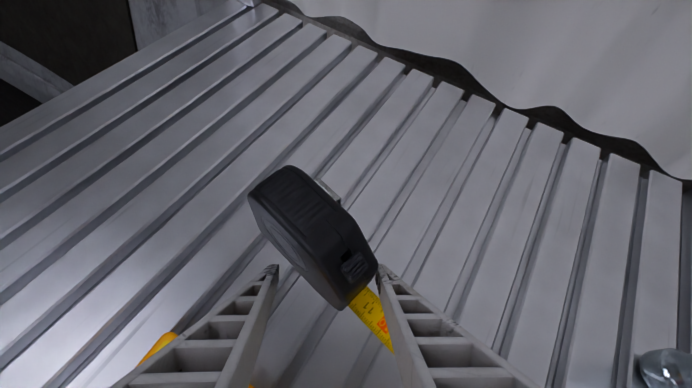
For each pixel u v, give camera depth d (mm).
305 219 128
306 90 365
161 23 741
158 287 241
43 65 1122
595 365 224
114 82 334
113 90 333
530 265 266
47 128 300
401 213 277
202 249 246
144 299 236
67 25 943
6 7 1057
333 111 337
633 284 264
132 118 311
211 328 109
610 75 313
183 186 275
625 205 300
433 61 581
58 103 313
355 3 409
